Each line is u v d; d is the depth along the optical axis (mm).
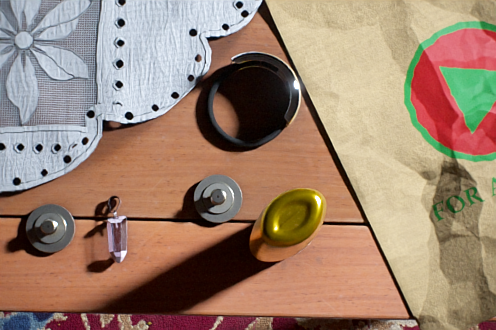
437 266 813
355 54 830
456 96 827
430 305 809
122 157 820
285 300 810
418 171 821
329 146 823
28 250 811
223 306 808
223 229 815
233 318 1308
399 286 812
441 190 820
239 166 821
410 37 832
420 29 833
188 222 815
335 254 814
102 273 810
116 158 820
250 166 821
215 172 820
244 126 824
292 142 823
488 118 825
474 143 823
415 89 828
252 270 812
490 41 832
